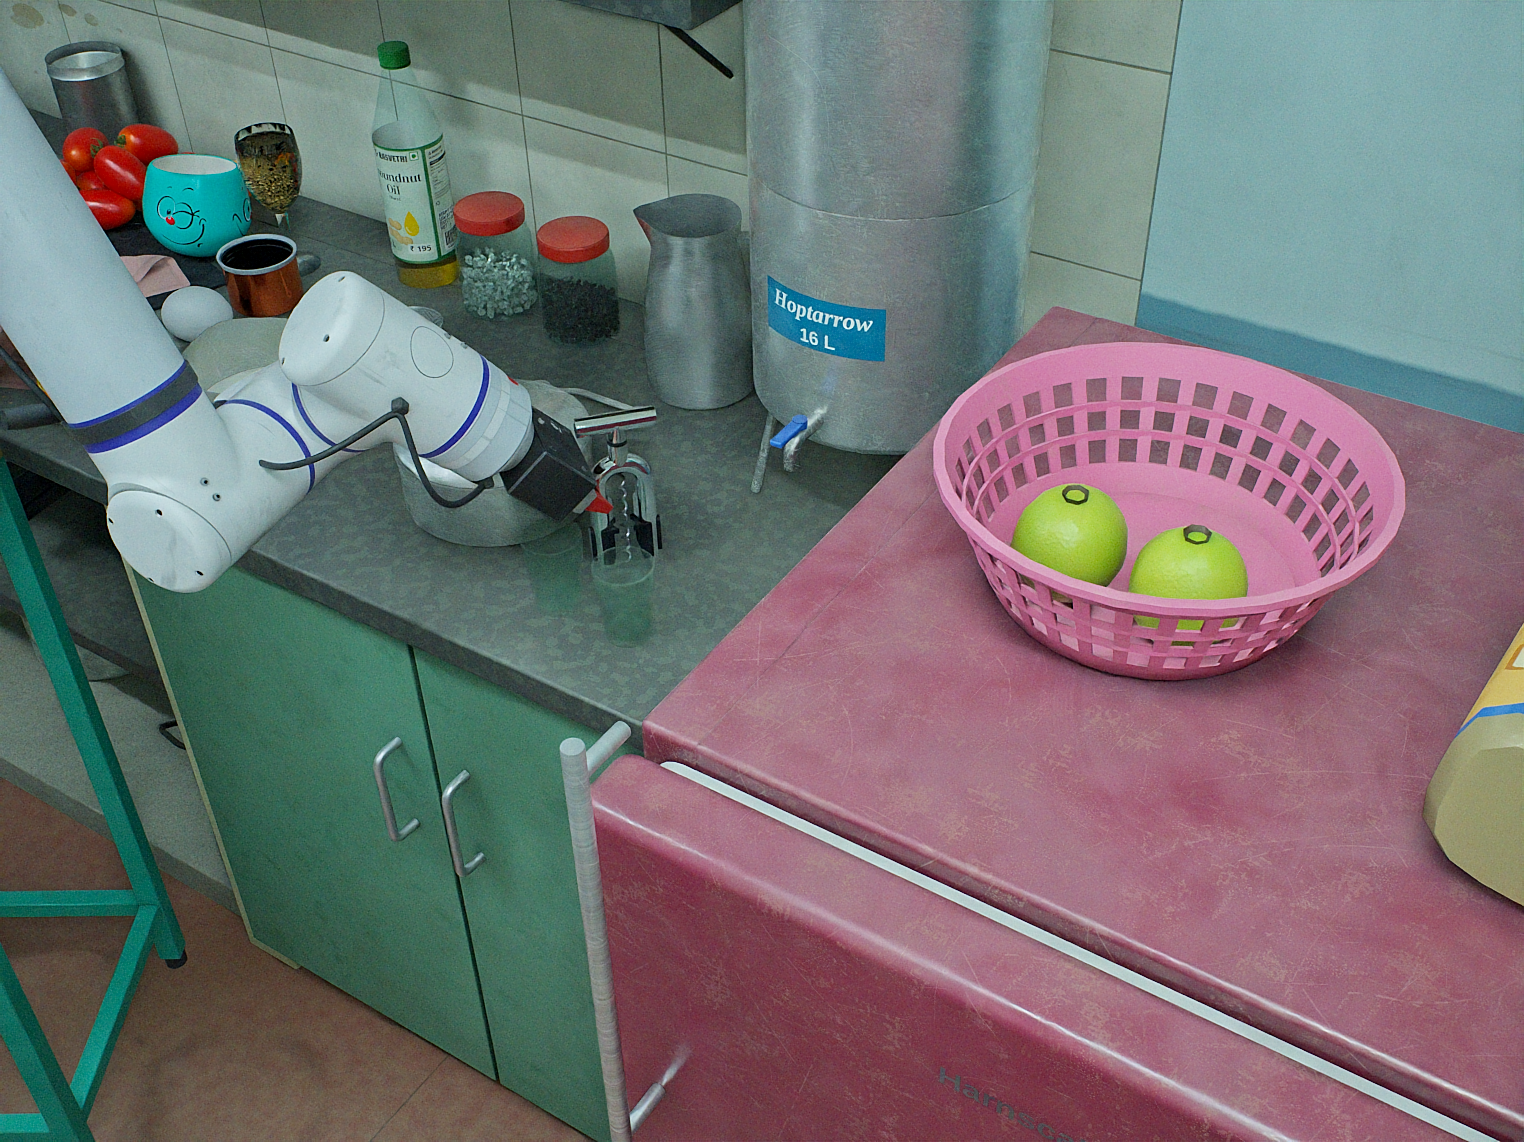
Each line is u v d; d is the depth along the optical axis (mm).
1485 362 1430
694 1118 991
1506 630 955
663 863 854
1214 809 851
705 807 864
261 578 1644
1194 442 1043
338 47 1988
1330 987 765
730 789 891
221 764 1937
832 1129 907
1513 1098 719
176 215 1973
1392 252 1421
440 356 1329
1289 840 834
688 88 1732
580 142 1857
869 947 798
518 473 1417
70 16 2242
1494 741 754
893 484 1077
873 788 867
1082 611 878
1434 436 1108
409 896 1855
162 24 2145
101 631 2094
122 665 2073
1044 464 1092
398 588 1543
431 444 1356
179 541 1265
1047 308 1636
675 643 1475
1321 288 1474
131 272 2002
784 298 1411
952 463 962
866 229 1327
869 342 1391
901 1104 854
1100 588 851
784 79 1288
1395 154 1375
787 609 981
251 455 1314
